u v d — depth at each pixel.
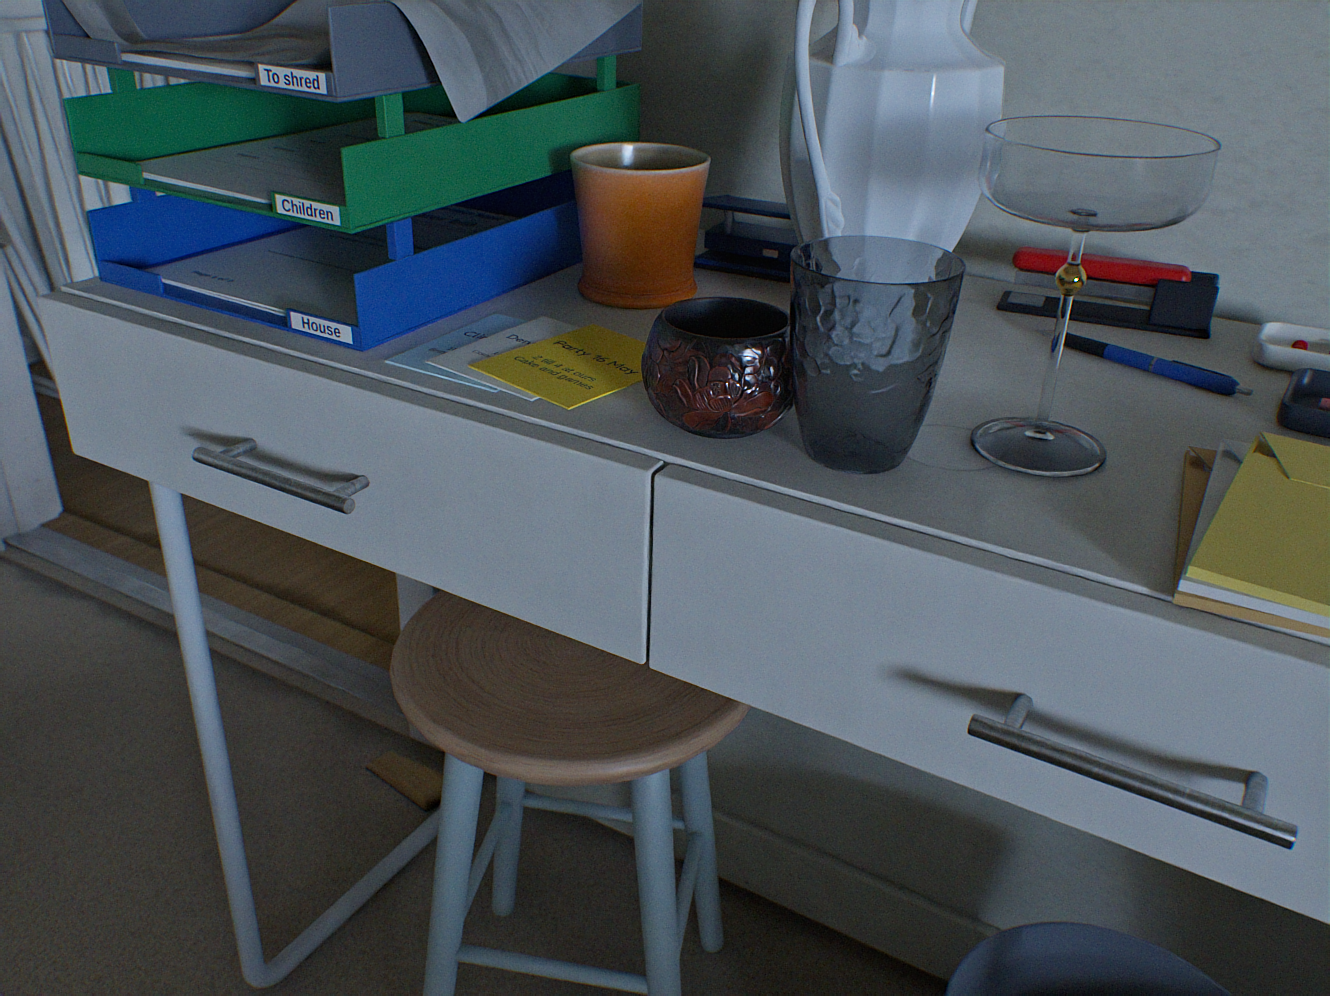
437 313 0.782
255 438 0.751
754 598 0.591
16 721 1.554
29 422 1.953
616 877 1.333
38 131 2.651
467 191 0.777
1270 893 0.508
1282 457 0.583
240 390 0.739
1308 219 0.796
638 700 0.895
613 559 0.631
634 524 0.613
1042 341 0.781
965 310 0.836
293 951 1.205
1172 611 0.491
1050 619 0.511
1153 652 0.492
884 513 0.558
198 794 1.438
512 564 0.673
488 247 0.811
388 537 0.721
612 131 0.908
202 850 1.356
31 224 2.503
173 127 0.857
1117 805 0.530
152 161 0.824
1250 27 0.771
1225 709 0.486
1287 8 0.758
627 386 0.691
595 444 0.623
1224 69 0.788
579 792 1.405
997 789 0.560
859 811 1.207
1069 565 0.519
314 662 1.676
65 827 1.384
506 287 0.841
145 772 1.471
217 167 0.814
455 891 0.974
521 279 0.855
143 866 1.333
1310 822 0.486
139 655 1.689
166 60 0.735
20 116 2.608
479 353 0.724
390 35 0.682
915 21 0.646
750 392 0.598
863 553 0.547
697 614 0.615
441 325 0.779
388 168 0.708
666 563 0.612
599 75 0.882
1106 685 0.509
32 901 1.286
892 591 0.547
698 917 1.221
